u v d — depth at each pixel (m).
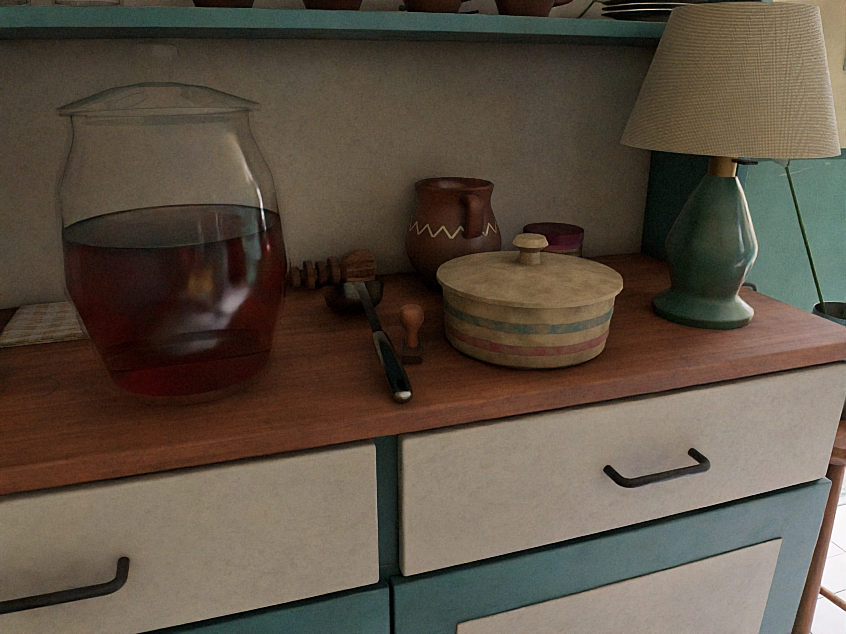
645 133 0.749
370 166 0.966
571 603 0.755
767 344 0.762
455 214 0.875
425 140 0.979
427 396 0.638
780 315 0.856
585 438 0.683
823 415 0.792
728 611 0.856
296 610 0.641
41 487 0.528
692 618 0.836
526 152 1.034
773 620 0.902
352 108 0.931
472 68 0.965
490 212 0.906
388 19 0.722
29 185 0.836
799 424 0.783
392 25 0.725
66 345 0.755
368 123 0.945
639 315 0.855
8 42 0.779
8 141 0.813
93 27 0.640
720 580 0.829
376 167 0.969
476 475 0.655
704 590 0.825
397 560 0.683
